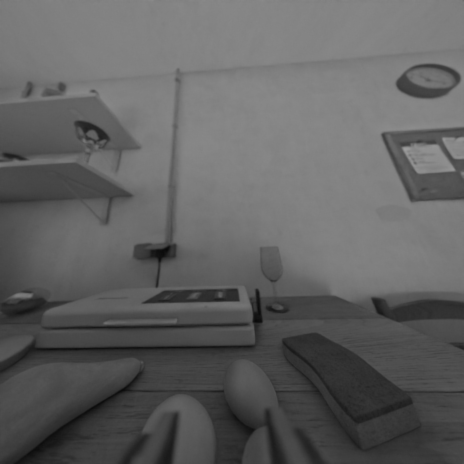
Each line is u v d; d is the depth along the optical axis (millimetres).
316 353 164
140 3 554
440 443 100
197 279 468
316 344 180
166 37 642
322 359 155
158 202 555
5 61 702
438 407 122
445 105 618
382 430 102
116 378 140
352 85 679
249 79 727
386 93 654
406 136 571
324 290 440
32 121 491
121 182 590
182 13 580
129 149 637
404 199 509
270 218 514
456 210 489
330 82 692
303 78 709
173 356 194
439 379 147
